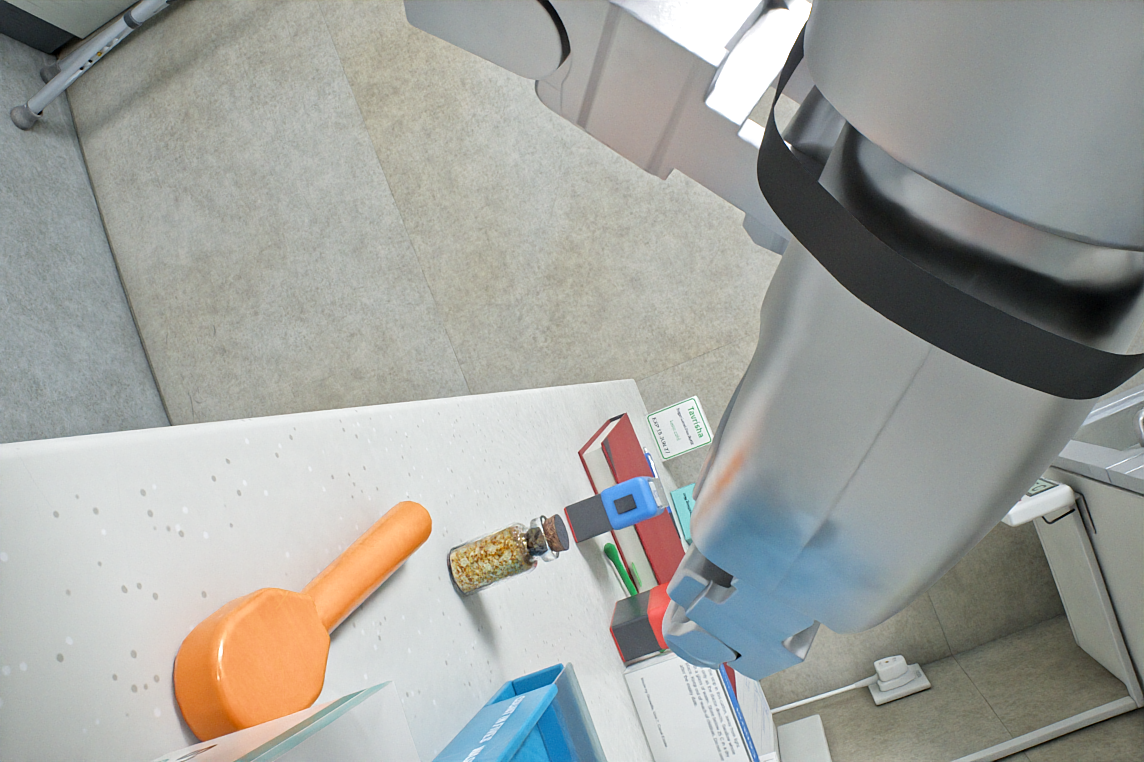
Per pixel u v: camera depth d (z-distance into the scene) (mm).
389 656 266
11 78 1455
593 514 540
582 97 108
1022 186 63
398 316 1457
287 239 1500
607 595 569
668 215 1350
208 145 1533
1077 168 59
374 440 316
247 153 1515
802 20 106
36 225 1400
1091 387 72
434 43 1432
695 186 1340
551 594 451
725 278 1332
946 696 1145
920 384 85
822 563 108
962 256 76
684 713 512
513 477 467
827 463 95
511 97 1404
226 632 178
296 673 194
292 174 1496
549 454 569
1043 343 70
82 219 1530
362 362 1473
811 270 88
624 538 662
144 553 183
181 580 191
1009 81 57
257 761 115
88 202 1565
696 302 1342
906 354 84
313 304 1492
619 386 1068
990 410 83
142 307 1570
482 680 325
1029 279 74
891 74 64
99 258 1540
